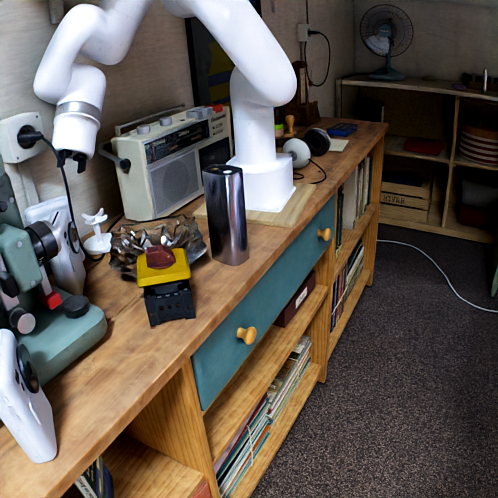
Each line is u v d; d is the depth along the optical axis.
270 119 0.765
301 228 0.791
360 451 1.098
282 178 0.811
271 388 1.092
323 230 0.934
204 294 0.601
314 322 1.241
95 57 0.608
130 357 0.495
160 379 0.470
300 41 1.549
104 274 0.667
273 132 0.786
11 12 0.549
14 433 0.327
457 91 1.712
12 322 0.440
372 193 1.597
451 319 1.552
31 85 0.630
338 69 2.036
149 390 0.454
